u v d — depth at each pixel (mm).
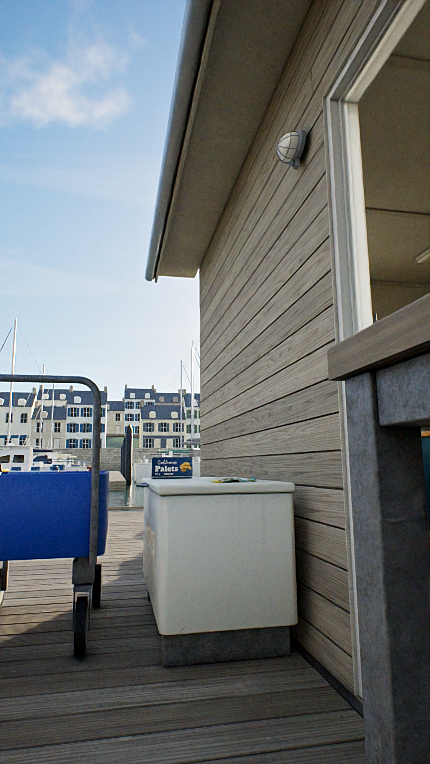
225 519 1723
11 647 1856
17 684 1540
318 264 1786
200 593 1664
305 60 1963
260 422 2457
